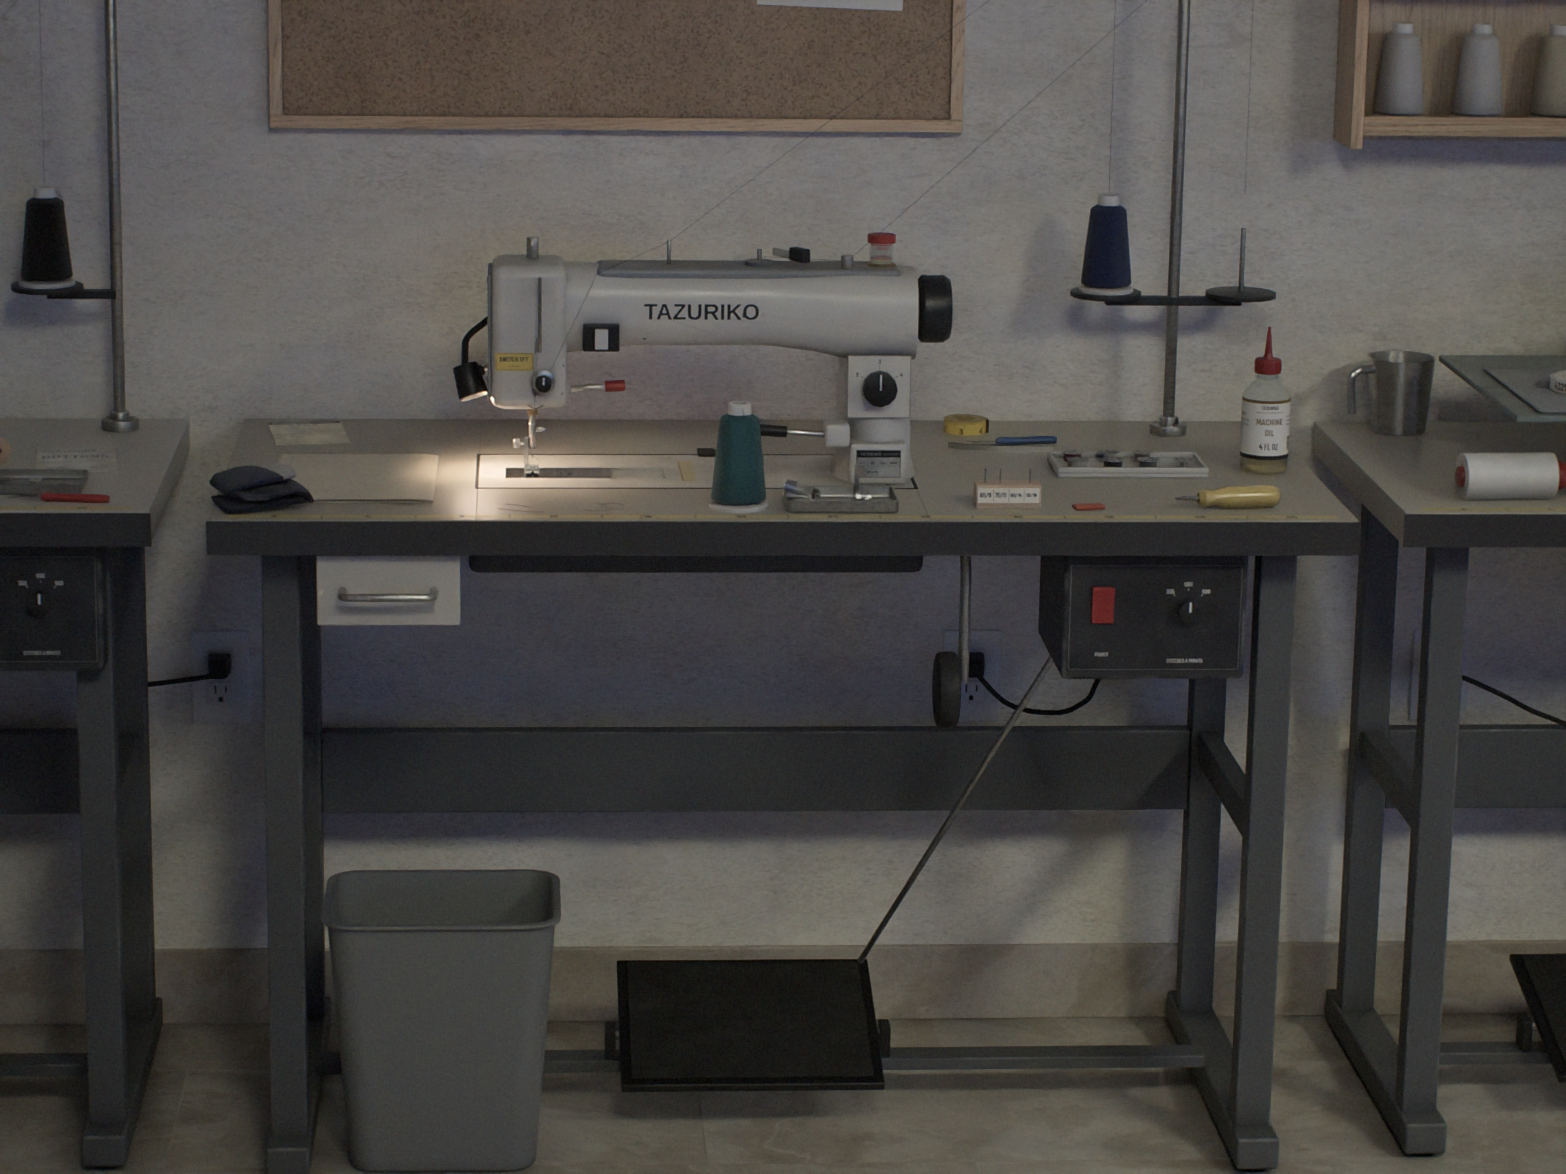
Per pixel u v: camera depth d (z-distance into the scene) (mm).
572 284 4237
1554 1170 4371
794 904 4794
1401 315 4668
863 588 4705
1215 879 4701
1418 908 4364
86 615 4153
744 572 4272
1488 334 4680
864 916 4804
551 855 4760
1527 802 4708
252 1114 4480
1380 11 4568
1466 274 4661
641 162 4567
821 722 4742
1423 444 4548
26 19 4483
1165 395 4572
